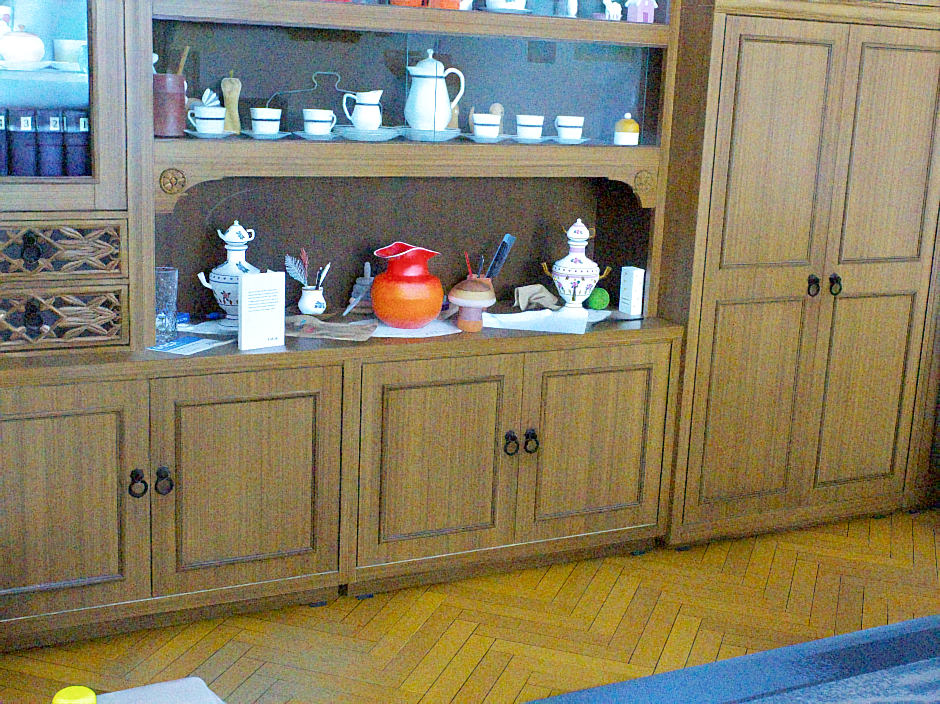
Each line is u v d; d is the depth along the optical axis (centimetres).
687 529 337.7
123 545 268.8
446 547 306.7
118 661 266.4
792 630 296.3
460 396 299.2
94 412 259.8
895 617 306.2
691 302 321.7
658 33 316.2
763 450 344.0
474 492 306.9
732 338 330.5
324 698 254.9
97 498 264.6
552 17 302.4
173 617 281.2
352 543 294.5
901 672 276.2
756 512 347.8
